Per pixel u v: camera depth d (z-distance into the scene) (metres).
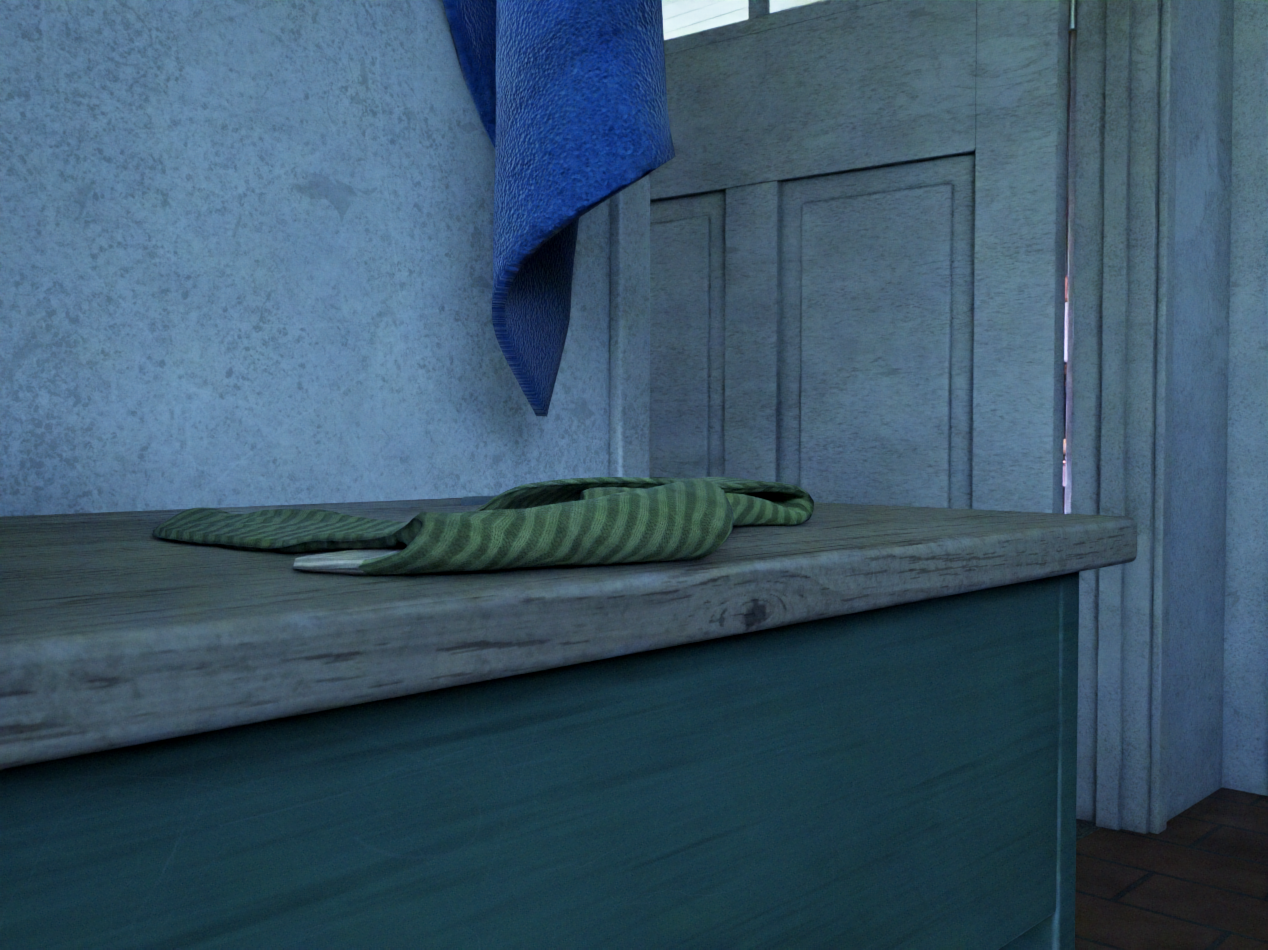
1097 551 0.478
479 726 0.279
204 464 0.576
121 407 0.546
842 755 0.388
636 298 0.774
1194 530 1.566
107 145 0.539
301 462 0.614
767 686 0.359
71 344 0.530
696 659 0.335
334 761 0.251
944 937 0.439
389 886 0.261
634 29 0.532
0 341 0.508
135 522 0.455
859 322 1.657
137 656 0.198
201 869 0.230
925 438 1.600
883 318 1.634
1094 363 1.498
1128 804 1.477
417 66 0.661
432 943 0.270
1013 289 1.517
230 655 0.209
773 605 0.323
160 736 0.202
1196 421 1.563
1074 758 0.519
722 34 1.780
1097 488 1.498
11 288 0.511
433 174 0.670
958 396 1.578
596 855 0.307
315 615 0.223
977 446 1.550
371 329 0.643
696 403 1.828
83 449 0.534
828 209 1.683
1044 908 0.500
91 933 0.215
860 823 0.397
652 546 0.299
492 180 0.701
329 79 0.621
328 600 0.235
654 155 0.526
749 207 1.757
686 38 1.820
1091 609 1.505
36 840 0.208
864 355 1.653
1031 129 1.499
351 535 0.306
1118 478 1.468
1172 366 1.464
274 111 0.599
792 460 1.734
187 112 0.566
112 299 0.542
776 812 0.363
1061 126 1.493
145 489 0.555
